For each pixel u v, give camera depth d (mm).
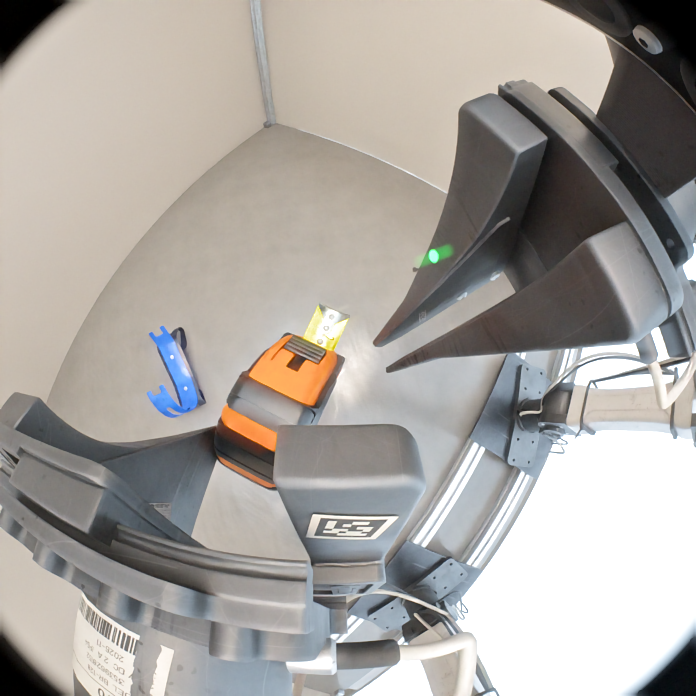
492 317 75
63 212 291
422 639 218
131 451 71
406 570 380
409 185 607
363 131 562
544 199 53
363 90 443
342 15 261
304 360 149
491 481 458
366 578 56
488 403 457
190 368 454
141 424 442
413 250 559
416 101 415
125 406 447
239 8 235
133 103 272
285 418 117
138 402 452
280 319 507
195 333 492
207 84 379
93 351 466
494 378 506
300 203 573
